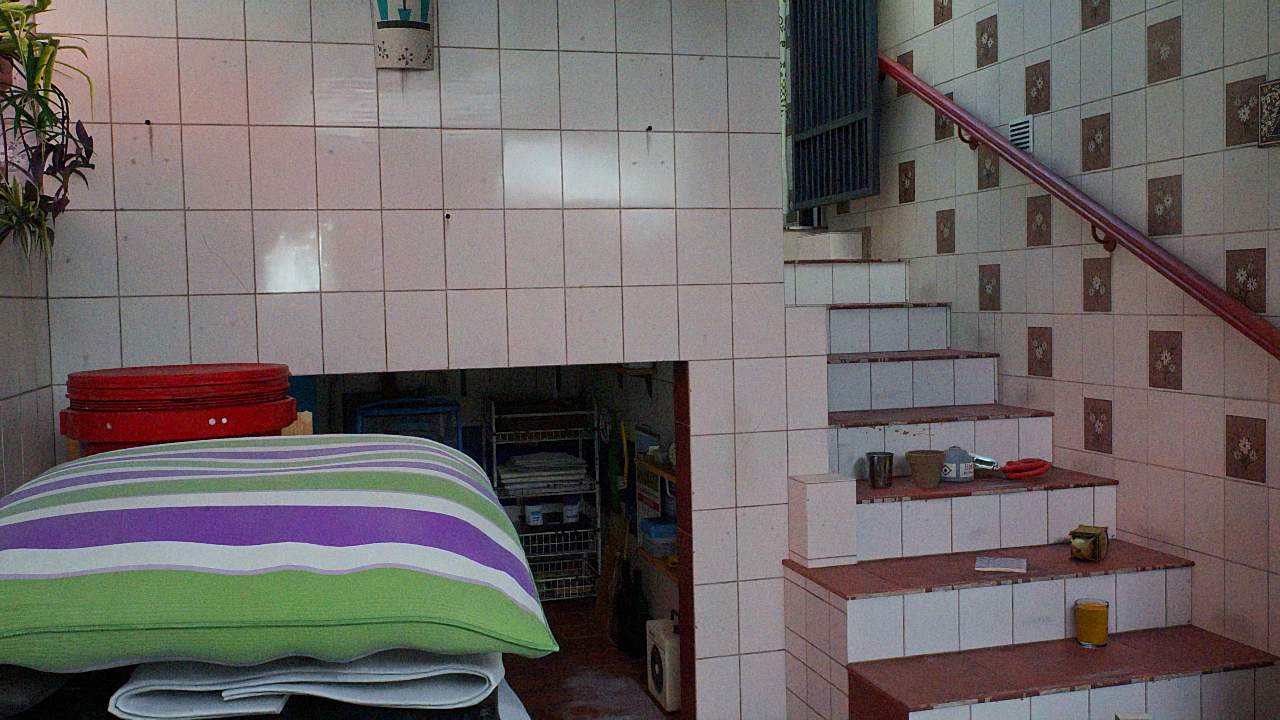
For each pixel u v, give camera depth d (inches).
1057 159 144.76
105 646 44.21
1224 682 111.53
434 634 46.75
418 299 118.07
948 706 103.28
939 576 120.28
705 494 126.94
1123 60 132.42
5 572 43.90
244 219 113.39
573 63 121.35
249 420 87.26
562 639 172.47
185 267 112.14
